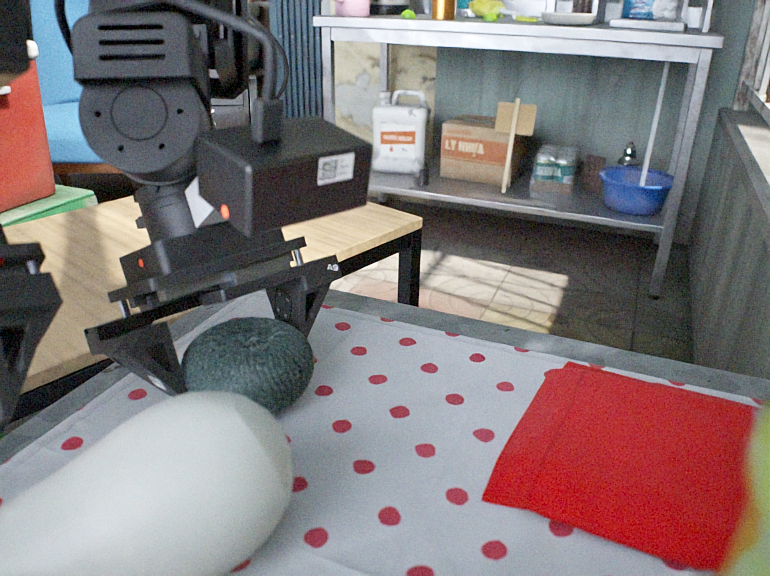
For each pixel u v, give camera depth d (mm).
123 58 285
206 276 346
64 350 531
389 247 823
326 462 331
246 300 500
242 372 339
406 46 2327
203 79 316
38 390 508
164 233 349
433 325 471
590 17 1611
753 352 921
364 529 290
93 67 276
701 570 266
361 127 2535
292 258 388
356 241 774
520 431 344
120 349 326
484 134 2010
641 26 1581
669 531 274
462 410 375
